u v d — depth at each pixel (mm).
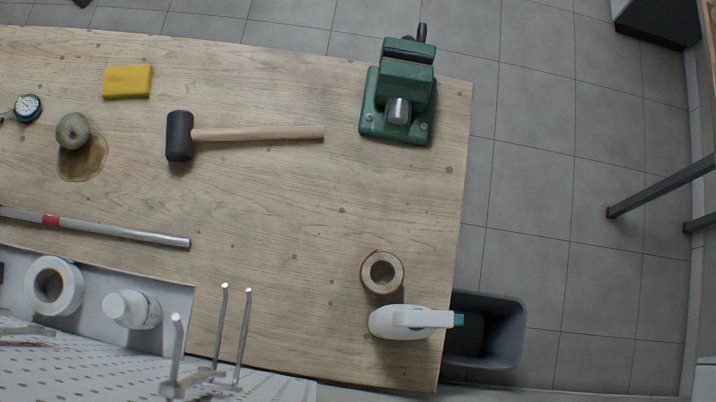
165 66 1147
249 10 2182
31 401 243
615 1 2100
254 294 1047
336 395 859
